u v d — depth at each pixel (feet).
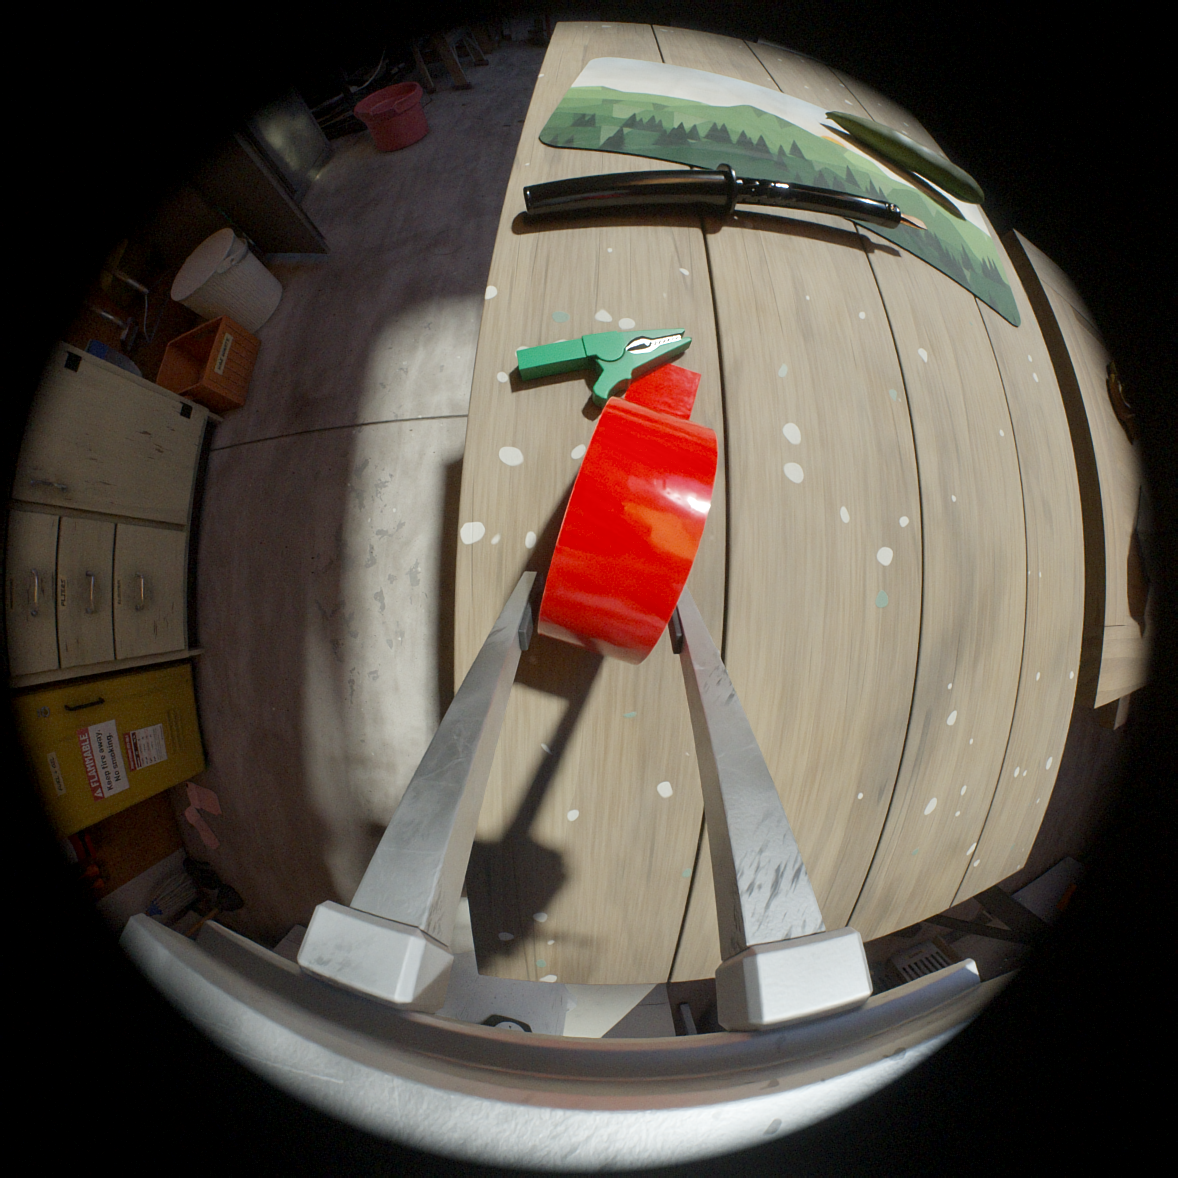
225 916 3.350
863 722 0.567
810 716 0.569
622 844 0.577
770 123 0.546
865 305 0.558
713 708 0.251
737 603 0.570
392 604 3.231
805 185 0.460
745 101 0.545
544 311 0.572
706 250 0.574
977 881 0.560
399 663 3.234
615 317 0.569
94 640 1.786
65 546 1.472
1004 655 0.558
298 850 3.287
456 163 3.180
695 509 0.300
